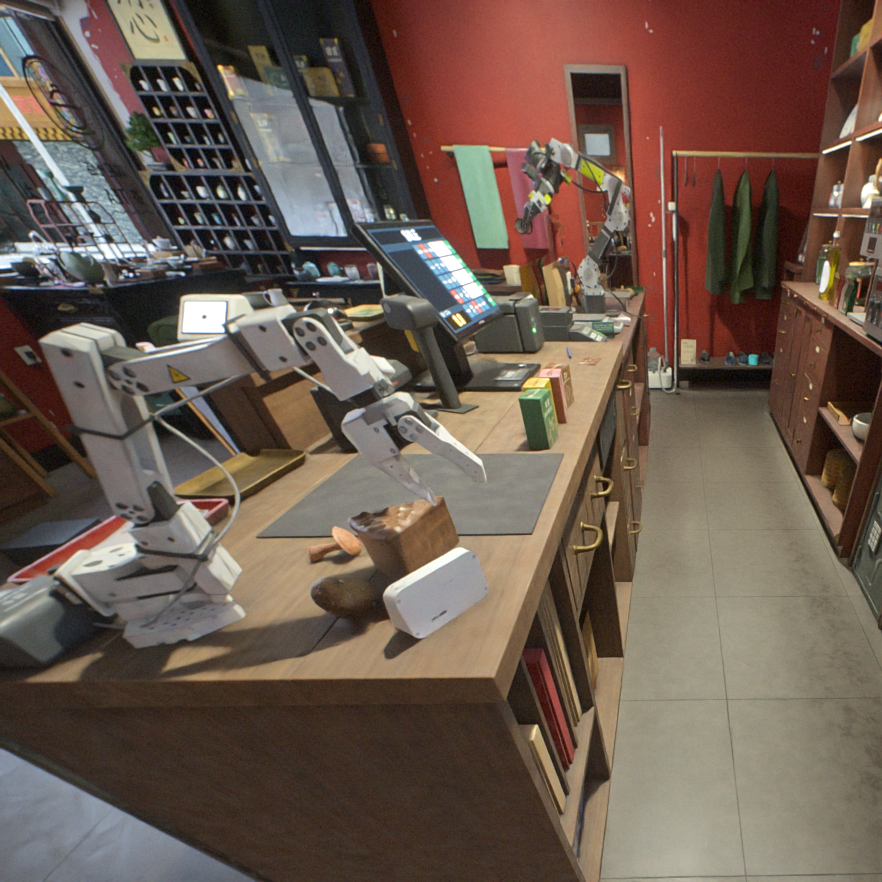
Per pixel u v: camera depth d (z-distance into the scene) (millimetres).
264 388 747
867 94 2155
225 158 3351
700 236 3761
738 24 3021
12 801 1295
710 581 2086
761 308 4113
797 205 3641
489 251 3801
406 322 869
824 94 3240
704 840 1231
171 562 439
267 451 786
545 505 680
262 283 3706
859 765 1401
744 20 3010
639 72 3154
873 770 1389
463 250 3793
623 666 1579
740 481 2857
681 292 4020
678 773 1376
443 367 942
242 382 717
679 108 3272
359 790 598
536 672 714
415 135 3339
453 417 960
